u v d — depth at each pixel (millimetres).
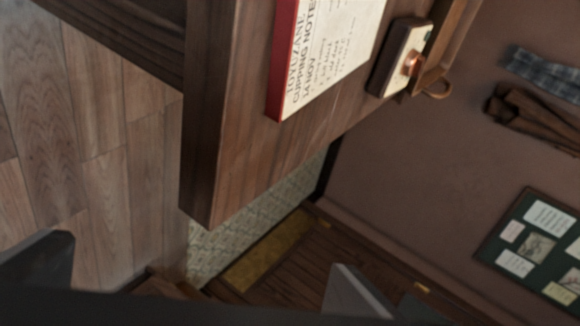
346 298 118
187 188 324
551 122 1893
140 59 371
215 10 229
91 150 1143
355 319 67
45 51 893
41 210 1103
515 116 2035
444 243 2721
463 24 711
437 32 546
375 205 2927
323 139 452
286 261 2619
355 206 3041
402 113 2504
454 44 732
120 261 1531
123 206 1383
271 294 2401
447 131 2385
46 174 1058
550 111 1977
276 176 390
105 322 53
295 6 240
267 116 305
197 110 276
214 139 278
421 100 2398
